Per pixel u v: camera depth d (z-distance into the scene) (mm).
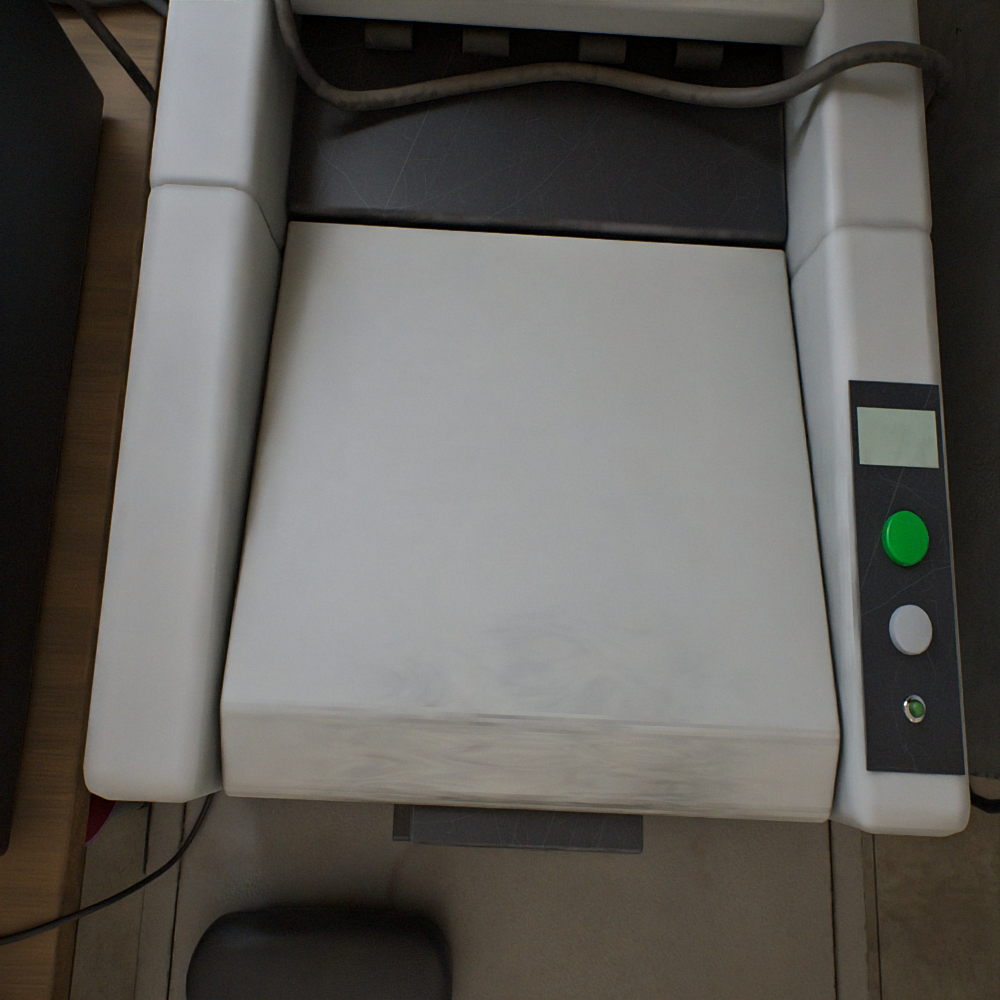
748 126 399
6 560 406
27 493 423
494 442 348
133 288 488
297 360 358
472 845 319
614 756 312
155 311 326
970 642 437
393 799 316
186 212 334
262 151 347
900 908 1152
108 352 478
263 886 486
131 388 321
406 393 355
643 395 359
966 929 1150
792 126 391
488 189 389
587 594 326
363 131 392
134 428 317
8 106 396
